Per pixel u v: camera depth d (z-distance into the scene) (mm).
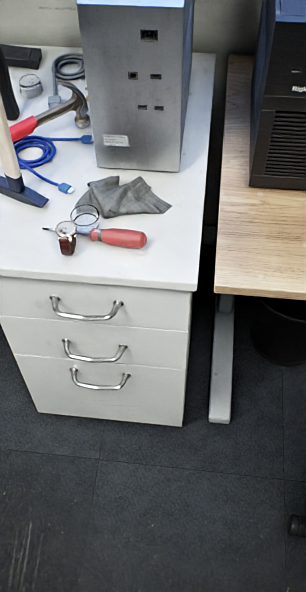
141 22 936
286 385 1716
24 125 1203
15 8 1417
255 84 1198
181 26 933
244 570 1436
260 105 1030
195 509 1523
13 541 1491
